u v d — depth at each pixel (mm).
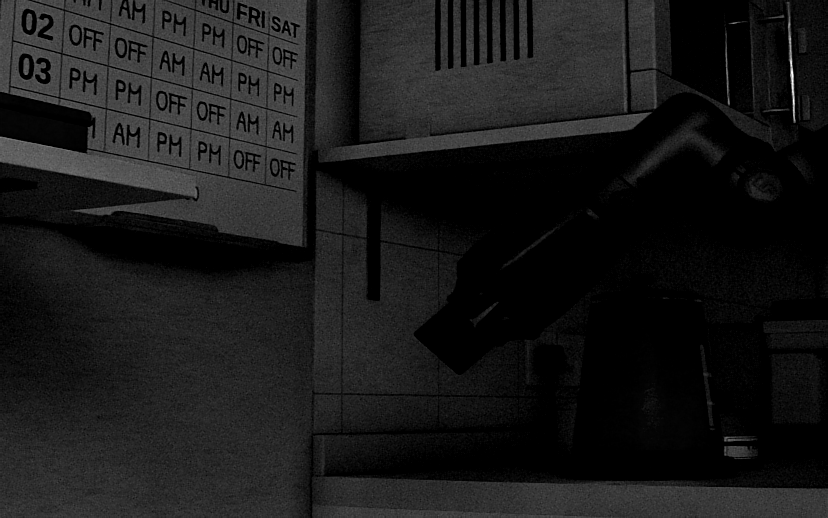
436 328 1138
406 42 1597
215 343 1428
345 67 1649
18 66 1213
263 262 1502
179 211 1378
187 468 1380
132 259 1335
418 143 1514
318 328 1568
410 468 1675
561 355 1983
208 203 1415
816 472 1572
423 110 1576
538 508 1398
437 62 1572
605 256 1165
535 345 1973
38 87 1231
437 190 1776
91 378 1281
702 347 1511
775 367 2107
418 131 1574
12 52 1207
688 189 1153
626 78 1453
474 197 1834
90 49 1288
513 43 1525
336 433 1584
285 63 1534
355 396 1618
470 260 1117
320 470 1537
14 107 901
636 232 1148
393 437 1650
